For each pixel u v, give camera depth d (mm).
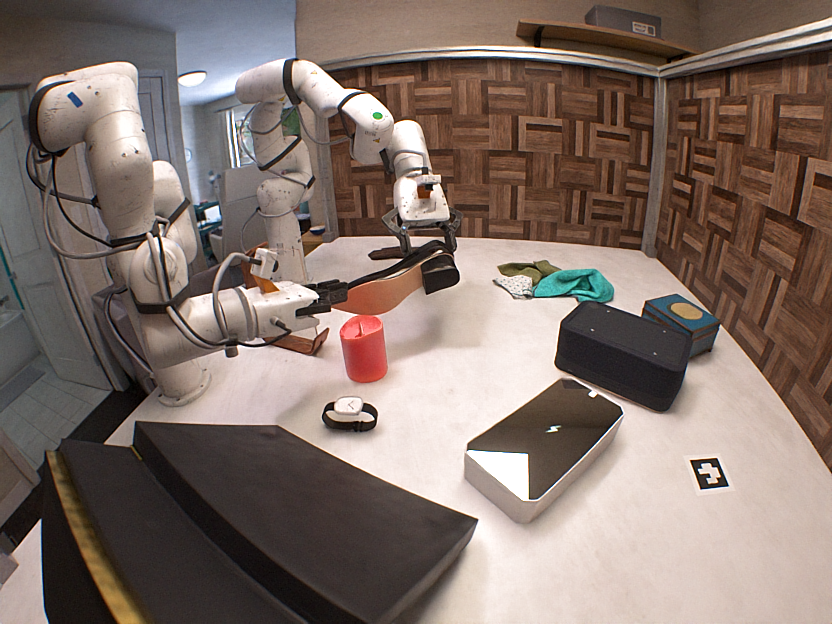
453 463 457
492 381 603
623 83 916
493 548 343
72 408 1654
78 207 1390
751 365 561
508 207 1239
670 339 520
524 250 1187
